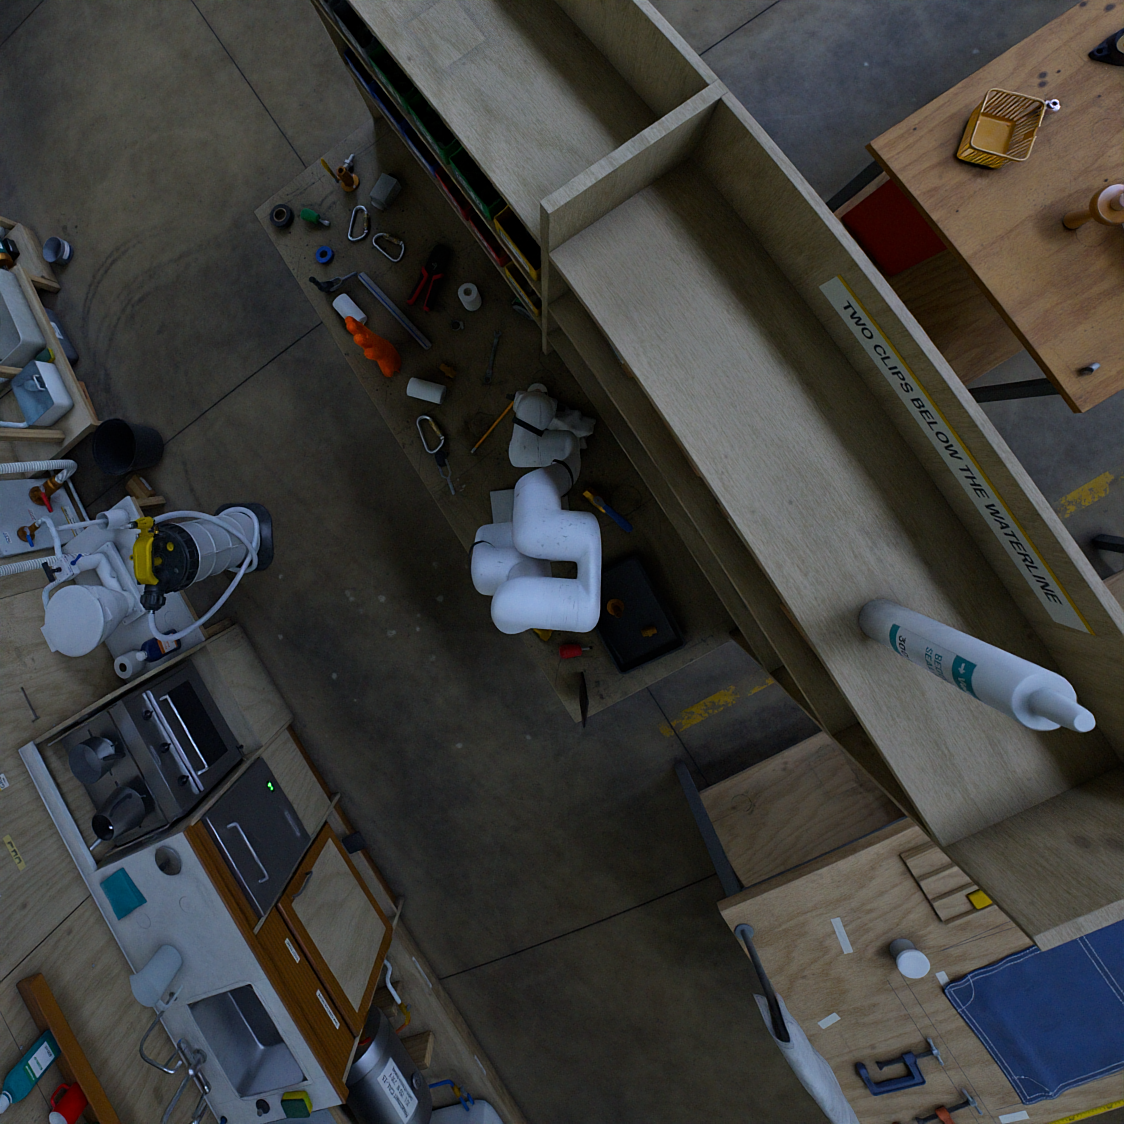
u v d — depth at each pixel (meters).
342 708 2.507
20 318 2.529
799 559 0.594
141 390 2.808
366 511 2.488
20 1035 1.397
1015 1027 1.182
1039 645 0.528
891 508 0.570
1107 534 1.762
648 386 0.639
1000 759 0.535
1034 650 0.529
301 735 2.559
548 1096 2.234
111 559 2.452
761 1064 2.016
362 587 2.489
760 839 1.875
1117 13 1.163
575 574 1.401
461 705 2.368
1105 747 0.509
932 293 1.739
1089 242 1.182
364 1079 1.905
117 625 2.231
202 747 2.031
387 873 2.443
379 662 2.465
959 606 0.550
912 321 0.467
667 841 2.138
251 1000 1.798
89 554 2.430
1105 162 1.173
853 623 0.577
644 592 1.354
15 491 2.499
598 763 2.217
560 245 0.667
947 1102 1.218
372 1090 1.900
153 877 1.724
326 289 1.572
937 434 0.510
